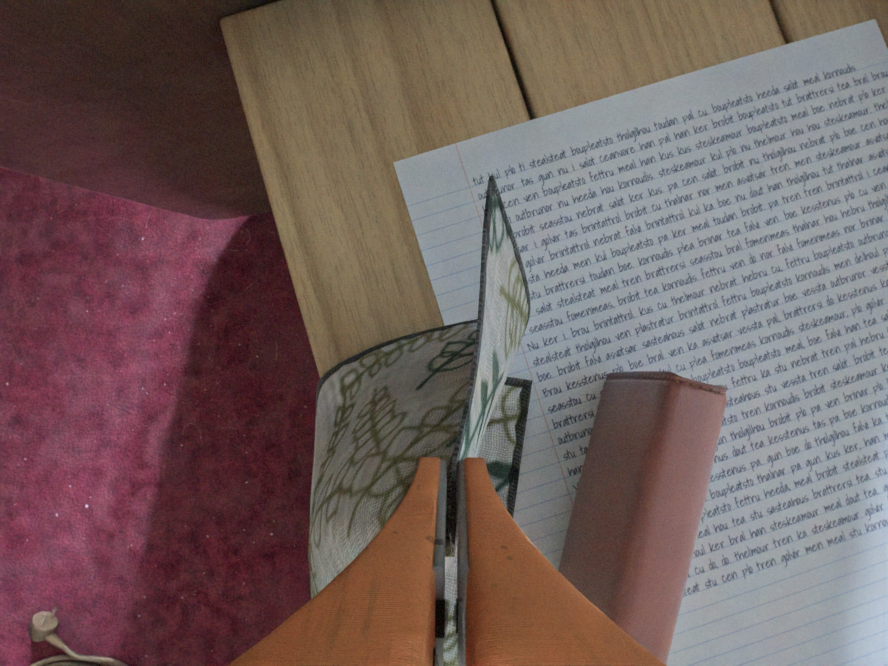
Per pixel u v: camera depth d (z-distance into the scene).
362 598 0.067
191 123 0.413
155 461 0.812
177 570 0.801
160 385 0.820
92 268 0.833
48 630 0.772
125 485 0.810
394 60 0.282
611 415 0.226
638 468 0.186
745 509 0.264
